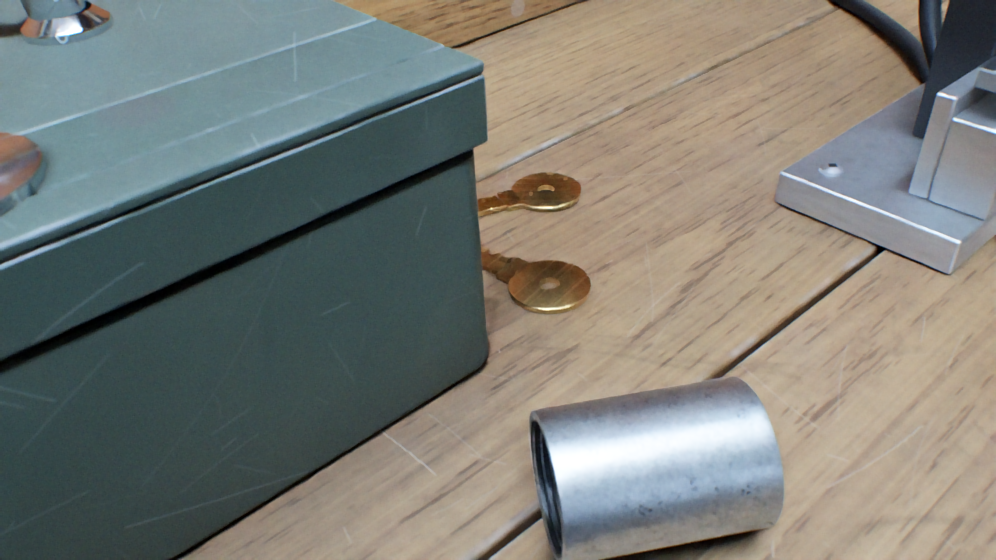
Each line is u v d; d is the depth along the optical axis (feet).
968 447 0.638
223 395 0.552
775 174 0.978
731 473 0.523
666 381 0.712
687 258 0.853
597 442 0.526
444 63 0.570
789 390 0.696
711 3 1.457
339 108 0.521
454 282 0.656
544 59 1.295
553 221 0.922
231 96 0.545
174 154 0.482
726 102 1.139
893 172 0.889
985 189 0.792
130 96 0.554
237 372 0.551
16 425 0.464
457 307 0.672
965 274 0.809
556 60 1.289
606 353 0.744
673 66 1.247
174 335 0.507
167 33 0.648
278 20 0.659
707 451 0.525
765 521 0.543
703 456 0.523
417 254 0.615
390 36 0.617
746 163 1.003
